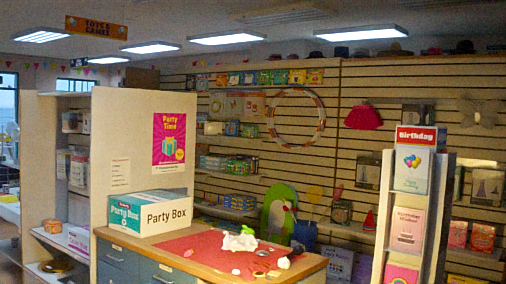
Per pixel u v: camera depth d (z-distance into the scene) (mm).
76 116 3223
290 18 5218
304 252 2120
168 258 2016
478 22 4905
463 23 5043
